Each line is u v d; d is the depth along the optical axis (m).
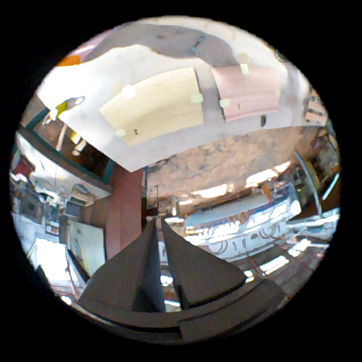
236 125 0.242
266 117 0.178
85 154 0.882
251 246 5.720
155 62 0.083
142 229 0.790
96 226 0.507
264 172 2.335
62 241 0.894
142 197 1.369
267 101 0.124
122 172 0.539
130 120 0.201
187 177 2.133
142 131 0.240
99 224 0.498
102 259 0.337
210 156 1.560
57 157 0.187
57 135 0.533
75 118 0.131
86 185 0.362
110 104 0.144
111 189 0.489
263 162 1.804
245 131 0.260
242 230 6.897
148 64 0.085
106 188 0.456
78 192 0.370
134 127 0.223
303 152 1.189
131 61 0.067
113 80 0.096
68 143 0.623
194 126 0.254
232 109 0.185
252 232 6.318
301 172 1.907
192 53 0.064
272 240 4.771
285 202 5.269
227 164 1.809
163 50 0.056
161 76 0.113
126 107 0.165
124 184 0.487
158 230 0.905
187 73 0.109
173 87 0.141
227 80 0.112
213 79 0.122
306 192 1.514
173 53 0.065
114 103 0.145
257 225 6.352
